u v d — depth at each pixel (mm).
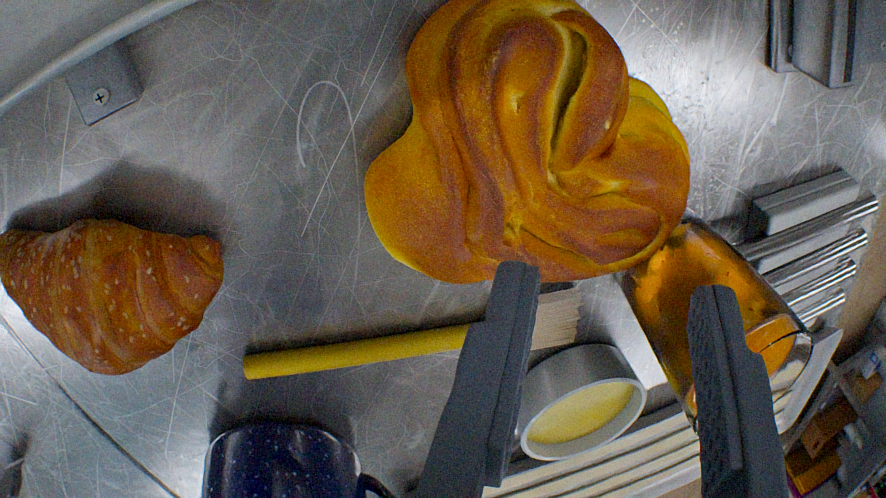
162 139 199
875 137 281
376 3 185
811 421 2537
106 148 193
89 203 206
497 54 170
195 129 200
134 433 315
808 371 476
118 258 191
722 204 288
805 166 283
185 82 186
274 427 313
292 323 278
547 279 238
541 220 210
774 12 204
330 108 209
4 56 62
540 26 165
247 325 273
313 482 289
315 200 235
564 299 294
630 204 209
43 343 249
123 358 207
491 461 91
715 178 274
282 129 210
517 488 454
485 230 205
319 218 241
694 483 3078
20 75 65
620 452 456
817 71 198
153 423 311
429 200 201
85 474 342
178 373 285
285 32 185
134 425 310
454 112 184
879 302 2285
